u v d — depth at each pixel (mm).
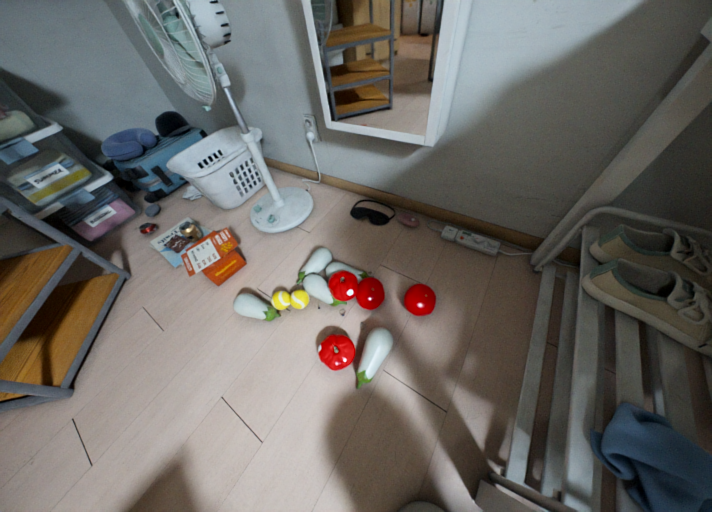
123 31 1282
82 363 762
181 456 571
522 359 614
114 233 1206
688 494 269
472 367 618
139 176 1216
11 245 976
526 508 318
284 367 678
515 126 602
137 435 611
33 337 777
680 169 485
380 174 988
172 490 531
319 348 647
